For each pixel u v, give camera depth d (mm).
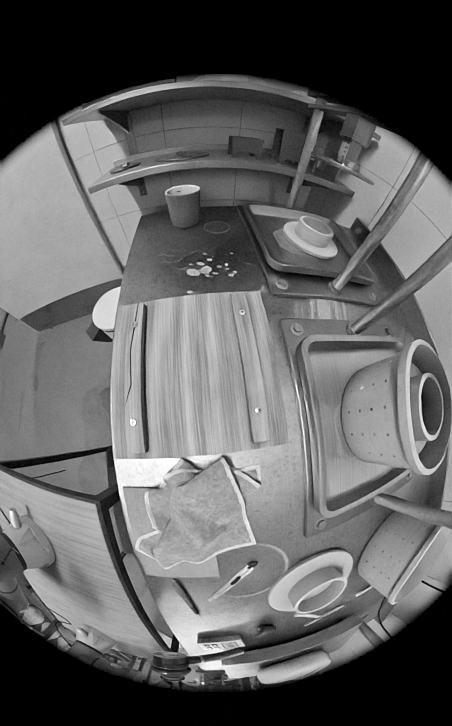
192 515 182
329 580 141
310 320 272
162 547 163
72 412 1074
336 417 237
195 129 208
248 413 229
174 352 249
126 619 129
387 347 260
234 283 298
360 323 237
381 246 299
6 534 95
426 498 200
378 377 171
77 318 1222
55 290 844
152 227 343
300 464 236
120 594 156
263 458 238
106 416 1078
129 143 210
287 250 309
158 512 201
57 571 148
